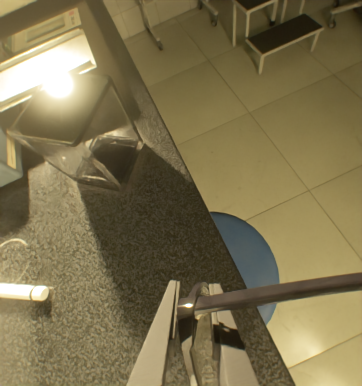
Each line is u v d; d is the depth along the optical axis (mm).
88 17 581
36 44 573
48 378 260
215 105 1499
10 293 294
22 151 421
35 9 658
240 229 587
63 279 306
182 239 299
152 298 276
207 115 1476
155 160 358
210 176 1292
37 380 261
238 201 1202
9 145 377
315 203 1126
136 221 321
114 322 272
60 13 619
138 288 283
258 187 1213
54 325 283
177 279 279
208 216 306
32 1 628
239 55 1655
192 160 1356
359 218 1061
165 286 279
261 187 1210
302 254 1043
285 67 1527
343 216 1077
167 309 88
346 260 1000
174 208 319
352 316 916
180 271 283
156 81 1698
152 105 408
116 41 513
